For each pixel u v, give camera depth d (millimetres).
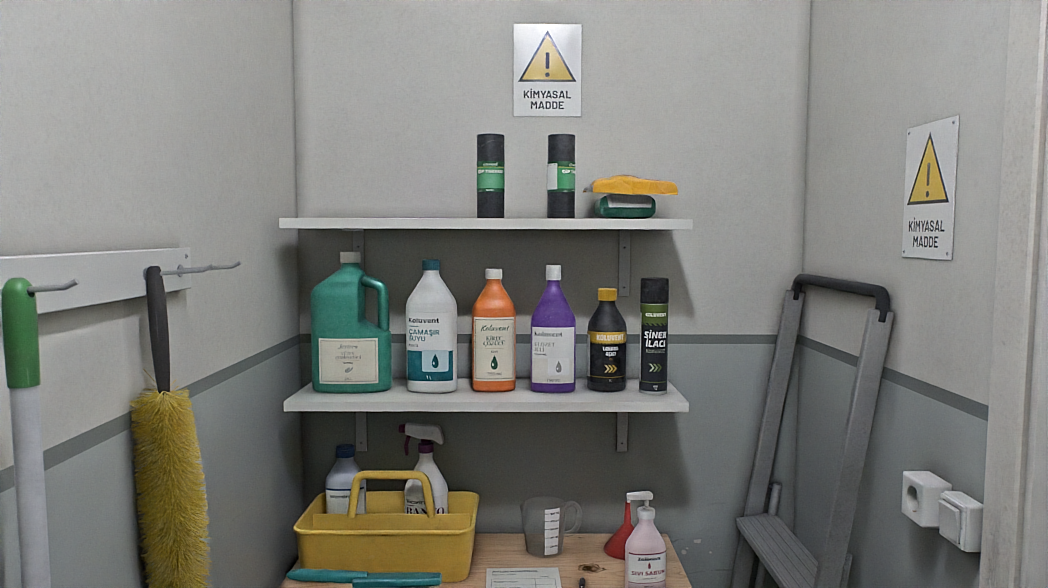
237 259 1392
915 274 1261
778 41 1734
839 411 1563
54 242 850
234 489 1380
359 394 1611
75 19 889
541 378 1626
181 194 1165
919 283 1248
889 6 1353
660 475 1816
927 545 1221
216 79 1296
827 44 1630
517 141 1749
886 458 1360
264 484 1539
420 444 1694
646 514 1493
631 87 1741
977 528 1064
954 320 1146
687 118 1748
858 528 1473
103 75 948
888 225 1355
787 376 1767
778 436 1810
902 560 1301
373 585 1429
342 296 1598
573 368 1632
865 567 1442
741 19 1730
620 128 1748
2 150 765
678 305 1783
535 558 1670
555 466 1813
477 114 1744
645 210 1547
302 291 1775
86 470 913
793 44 1735
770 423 1776
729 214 1766
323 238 1765
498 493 1818
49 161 841
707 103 1745
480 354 1628
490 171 1567
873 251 1413
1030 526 975
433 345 1608
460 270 1773
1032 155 952
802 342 1772
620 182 1515
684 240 1771
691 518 1826
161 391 1027
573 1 1724
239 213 1402
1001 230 1014
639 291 1780
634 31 1731
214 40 1287
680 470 1816
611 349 1627
